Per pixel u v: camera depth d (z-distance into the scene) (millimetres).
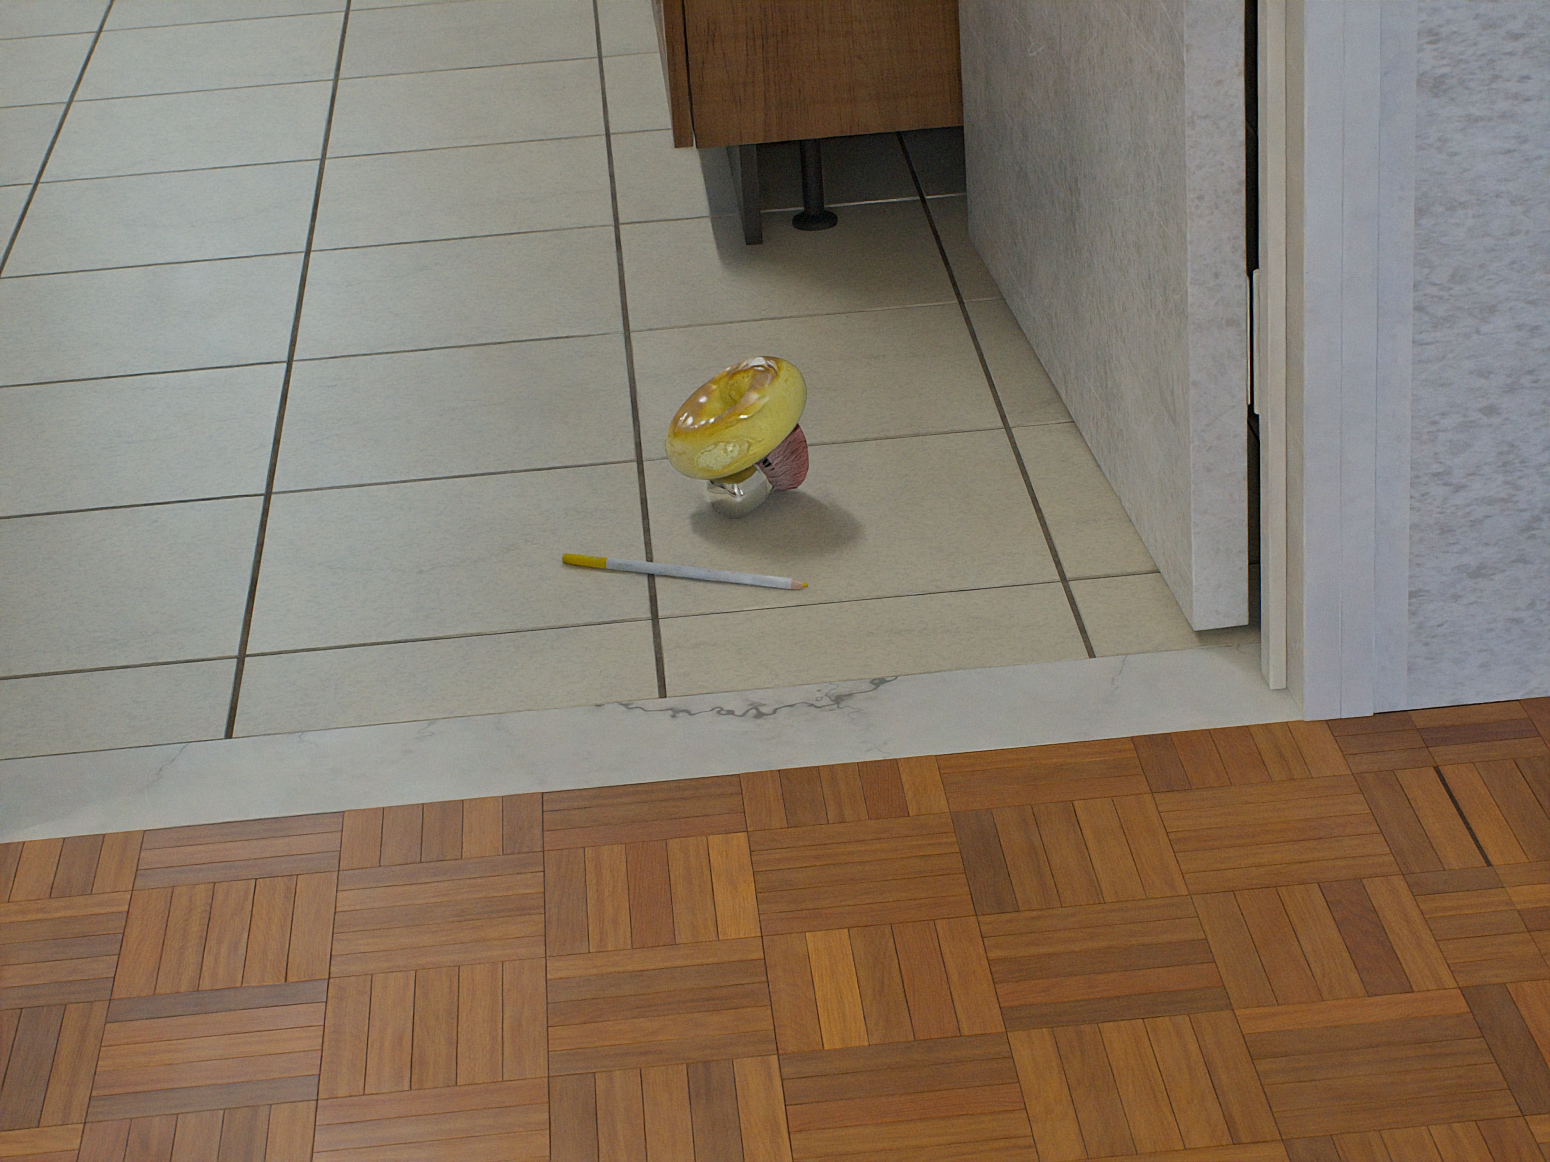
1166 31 2175
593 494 2617
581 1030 1906
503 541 2545
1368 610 2158
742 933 1992
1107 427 2528
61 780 2232
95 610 2479
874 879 2040
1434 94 2020
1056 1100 1810
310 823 2154
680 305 2998
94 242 3274
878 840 2084
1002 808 2110
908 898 2016
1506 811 2065
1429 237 2058
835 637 2353
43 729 2304
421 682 2331
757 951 1972
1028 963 1939
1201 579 2288
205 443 2770
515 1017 1923
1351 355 2082
